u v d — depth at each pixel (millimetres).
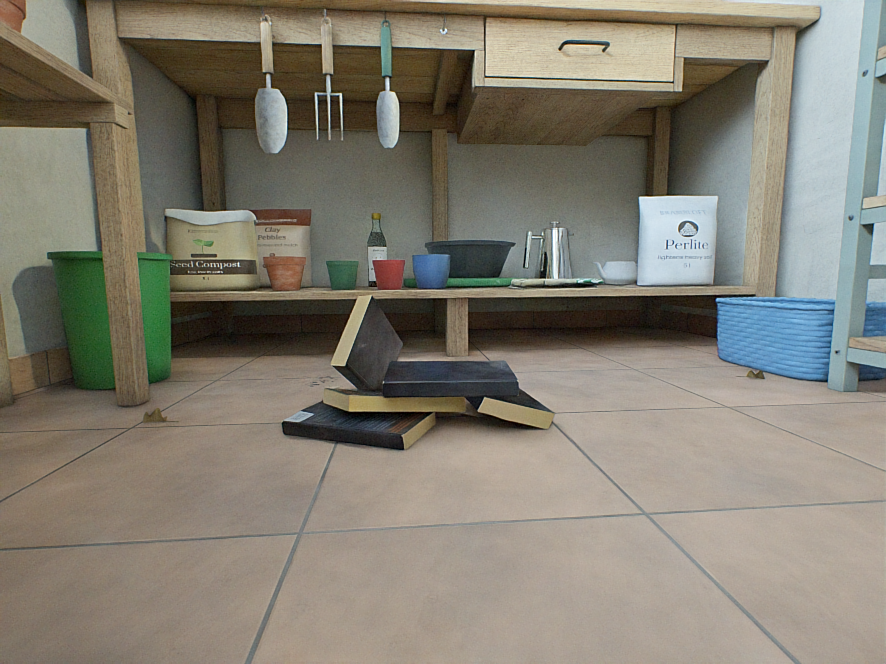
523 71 1114
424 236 1746
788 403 747
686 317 1664
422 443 582
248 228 1229
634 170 1786
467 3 1045
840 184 1079
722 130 1471
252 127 1596
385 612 290
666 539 367
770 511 409
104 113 708
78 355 862
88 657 257
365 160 1694
